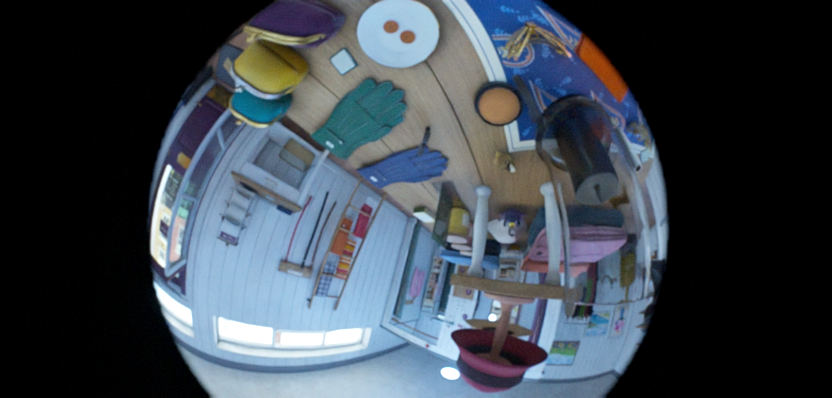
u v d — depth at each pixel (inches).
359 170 15.63
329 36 3.16
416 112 8.48
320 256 64.44
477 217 13.42
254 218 40.82
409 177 15.25
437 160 12.13
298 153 43.79
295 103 8.14
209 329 16.90
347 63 5.36
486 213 13.24
